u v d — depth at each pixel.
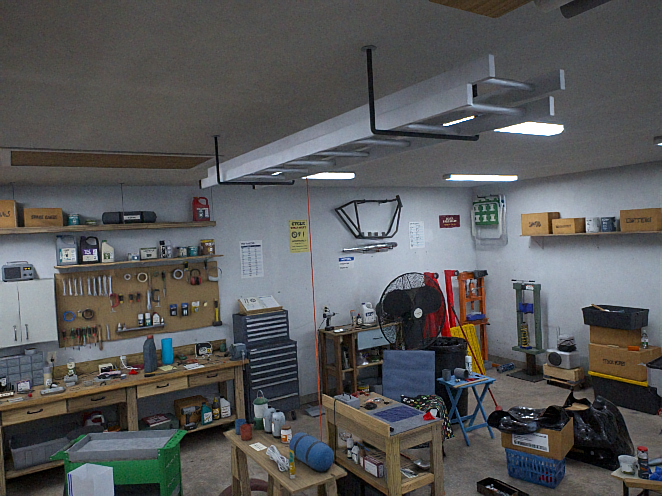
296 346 6.111
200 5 1.385
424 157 4.589
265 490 4.203
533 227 7.095
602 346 6.123
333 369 6.526
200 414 5.553
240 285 6.230
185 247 5.738
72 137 2.957
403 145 2.288
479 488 4.227
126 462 3.575
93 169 4.229
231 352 5.558
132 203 5.577
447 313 8.048
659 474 3.645
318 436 5.580
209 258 5.901
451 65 2.016
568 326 7.055
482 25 1.631
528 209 7.484
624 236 6.333
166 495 3.596
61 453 3.615
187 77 1.986
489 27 1.651
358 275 7.153
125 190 5.540
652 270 6.081
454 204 8.137
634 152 5.074
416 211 7.718
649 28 1.742
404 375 4.886
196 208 5.759
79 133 2.863
